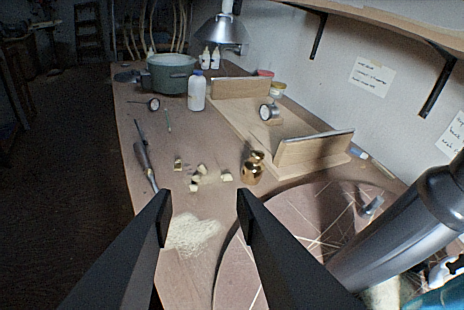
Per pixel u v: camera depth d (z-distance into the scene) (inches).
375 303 11.47
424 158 20.71
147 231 2.78
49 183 57.61
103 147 73.38
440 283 11.15
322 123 31.74
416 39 15.64
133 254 2.29
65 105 93.86
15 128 67.52
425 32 10.34
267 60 41.09
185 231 15.51
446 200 6.12
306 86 34.29
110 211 54.09
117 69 40.63
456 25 13.33
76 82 116.46
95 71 132.94
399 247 8.04
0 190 51.53
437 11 14.10
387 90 22.74
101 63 147.61
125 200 57.54
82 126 81.80
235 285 12.05
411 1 15.62
